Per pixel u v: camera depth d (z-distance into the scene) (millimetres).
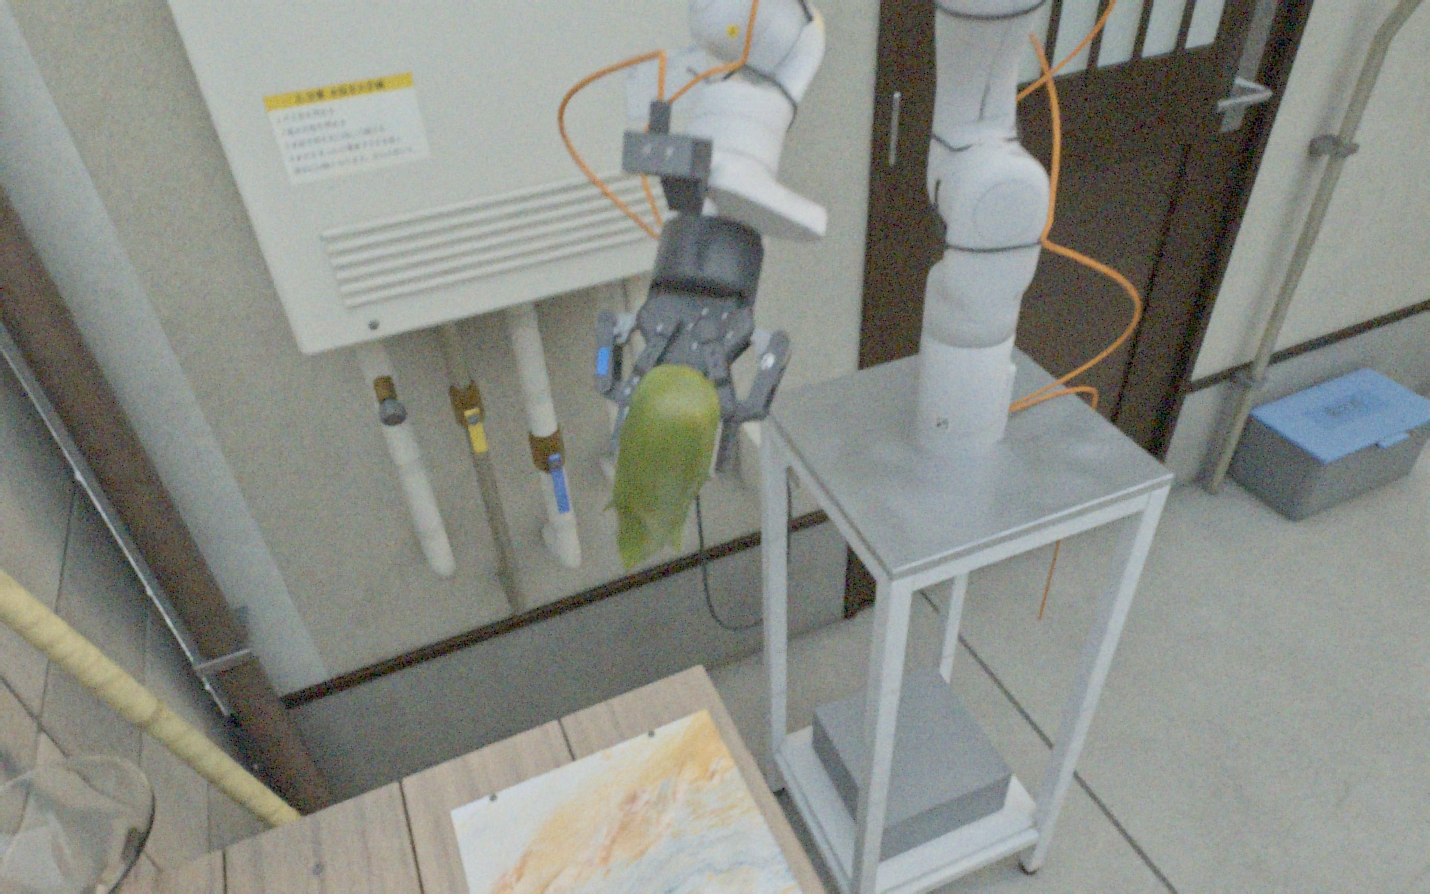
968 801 1369
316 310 883
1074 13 1364
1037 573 2008
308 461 1236
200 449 1166
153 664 1169
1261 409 2117
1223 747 1668
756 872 684
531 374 1141
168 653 1238
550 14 821
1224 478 2218
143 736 1069
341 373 1186
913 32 1257
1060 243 1611
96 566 1082
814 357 1500
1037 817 1413
